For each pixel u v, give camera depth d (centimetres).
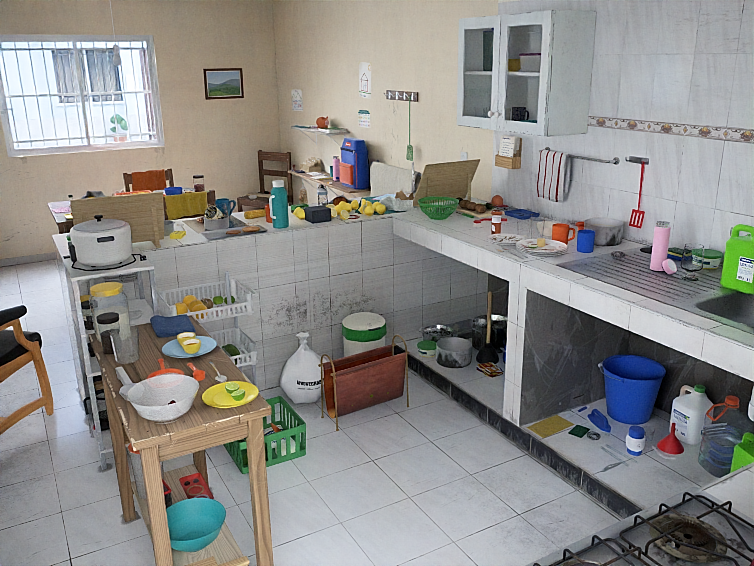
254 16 688.8
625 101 331.8
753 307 267.5
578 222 360.2
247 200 692.9
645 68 318.7
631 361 344.0
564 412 341.8
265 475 210.5
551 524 274.9
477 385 371.2
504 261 317.8
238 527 275.4
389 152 538.1
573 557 118.9
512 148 402.6
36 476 310.9
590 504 286.9
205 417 196.8
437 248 366.1
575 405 346.2
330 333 402.6
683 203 312.8
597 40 340.6
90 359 315.4
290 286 381.2
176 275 347.2
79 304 290.7
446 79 456.5
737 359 220.8
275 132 732.0
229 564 227.6
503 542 265.0
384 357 369.6
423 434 342.0
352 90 575.0
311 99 650.0
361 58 552.7
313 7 614.0
